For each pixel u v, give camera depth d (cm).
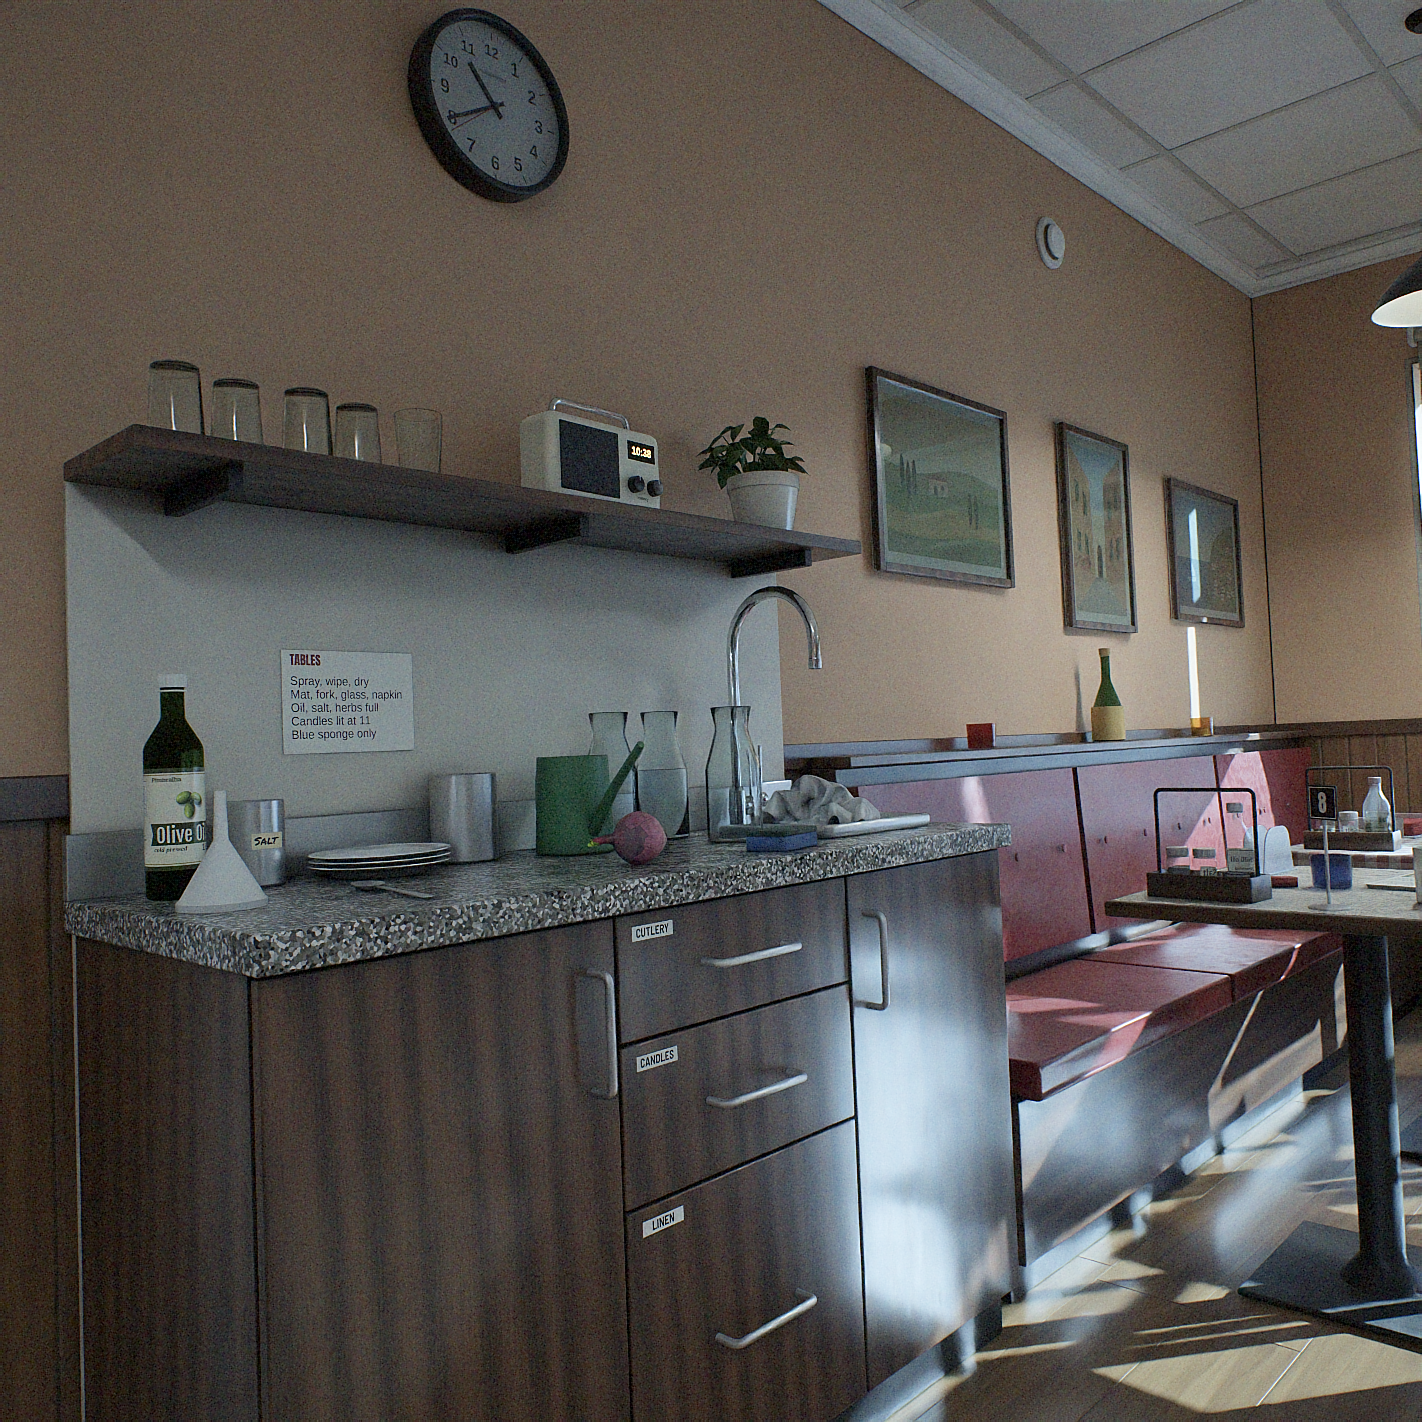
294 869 164.8
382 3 187.7
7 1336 139.9
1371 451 442.5
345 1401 115.0
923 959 190.3
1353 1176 273.7
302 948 112.3
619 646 212.5
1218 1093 284.0
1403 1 292.0
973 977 200.8
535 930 135.2
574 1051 137.8
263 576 164.9
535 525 187.8
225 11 168.7
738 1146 156.9
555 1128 135.2
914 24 291.5
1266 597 467.3
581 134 216.9
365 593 176.2
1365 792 443.7
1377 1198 217.4
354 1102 117.4
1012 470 325.9
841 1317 170.5
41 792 144.0
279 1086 112.0
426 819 180.5
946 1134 192.4
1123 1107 247.4
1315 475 456.0
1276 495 465.9
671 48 235.6
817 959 170.9
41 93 150.4
